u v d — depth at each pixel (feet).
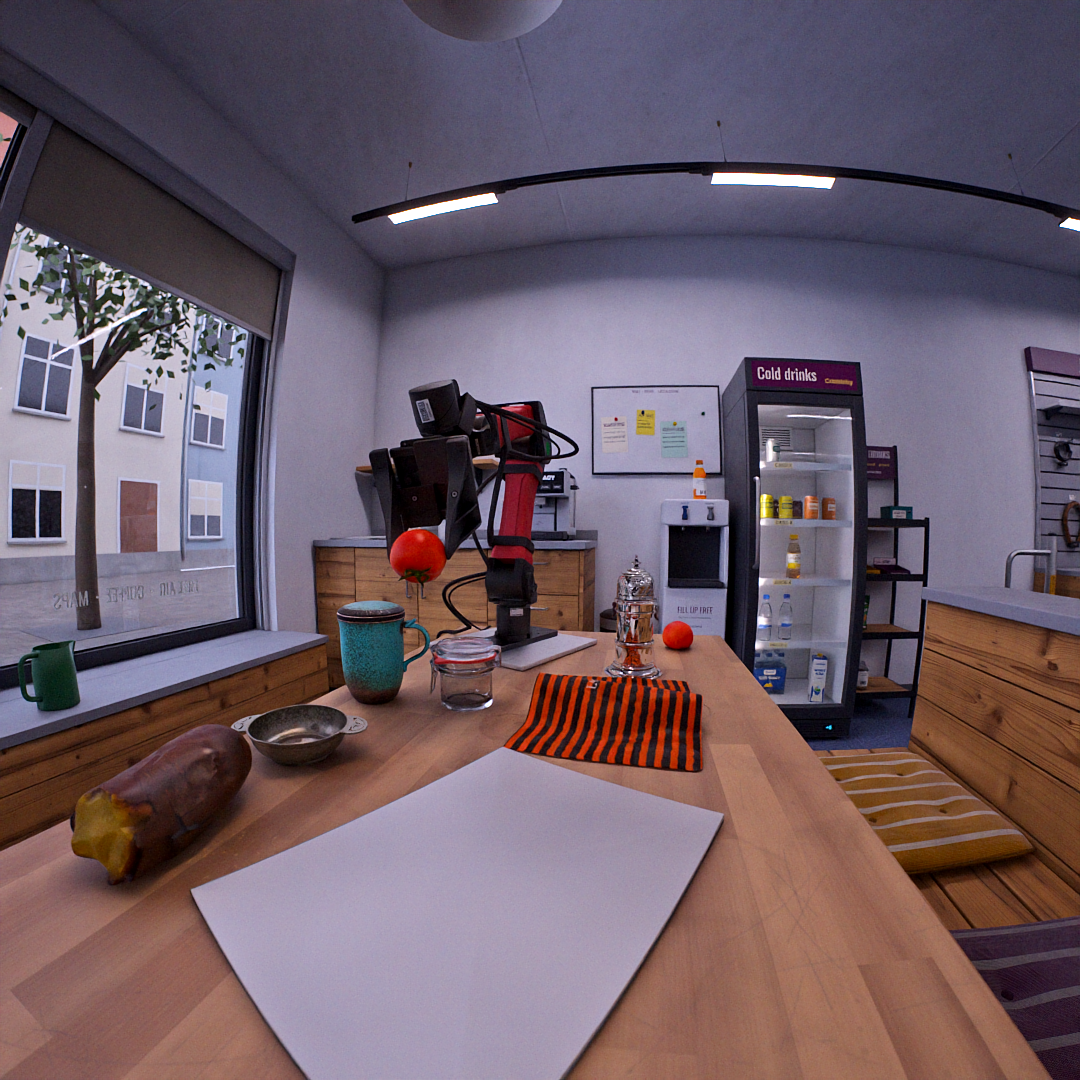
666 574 7.118
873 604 7.444
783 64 3.750
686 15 3.326
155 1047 0.319
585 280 8.343
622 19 3.476
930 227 6.098
